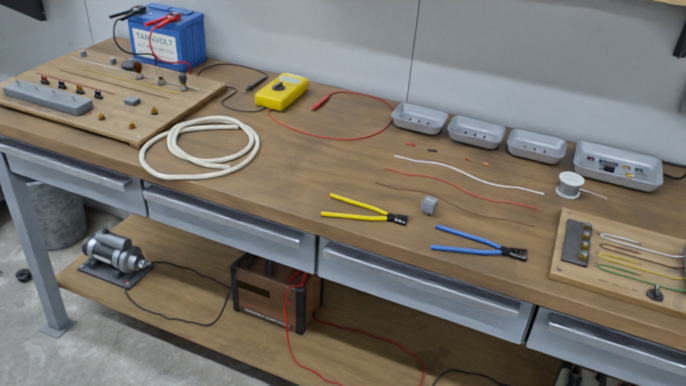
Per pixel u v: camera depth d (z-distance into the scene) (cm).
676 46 140.3
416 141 157.3
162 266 213.3
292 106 170.5
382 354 185.4
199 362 203.4
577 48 149.8
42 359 201.0
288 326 189.9
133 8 180.8
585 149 154.7
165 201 145.1
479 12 155.0
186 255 218.9
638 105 151.0
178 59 182.9
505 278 114.4
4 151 161.7
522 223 129.3
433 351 187.5
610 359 119.6
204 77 183.8
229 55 194.7
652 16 139.4
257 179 138.3
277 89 169.0
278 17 179.9
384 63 173.6
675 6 136.4
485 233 125.8
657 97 148.2
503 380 179.6
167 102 163.2
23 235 186.2
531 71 157.5
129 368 199.9
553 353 124.8
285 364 180.2
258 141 150.9
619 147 158.5
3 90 164.0
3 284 229.1
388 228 125.5
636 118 152.9
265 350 184.3
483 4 153.5
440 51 164.8
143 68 181.2
